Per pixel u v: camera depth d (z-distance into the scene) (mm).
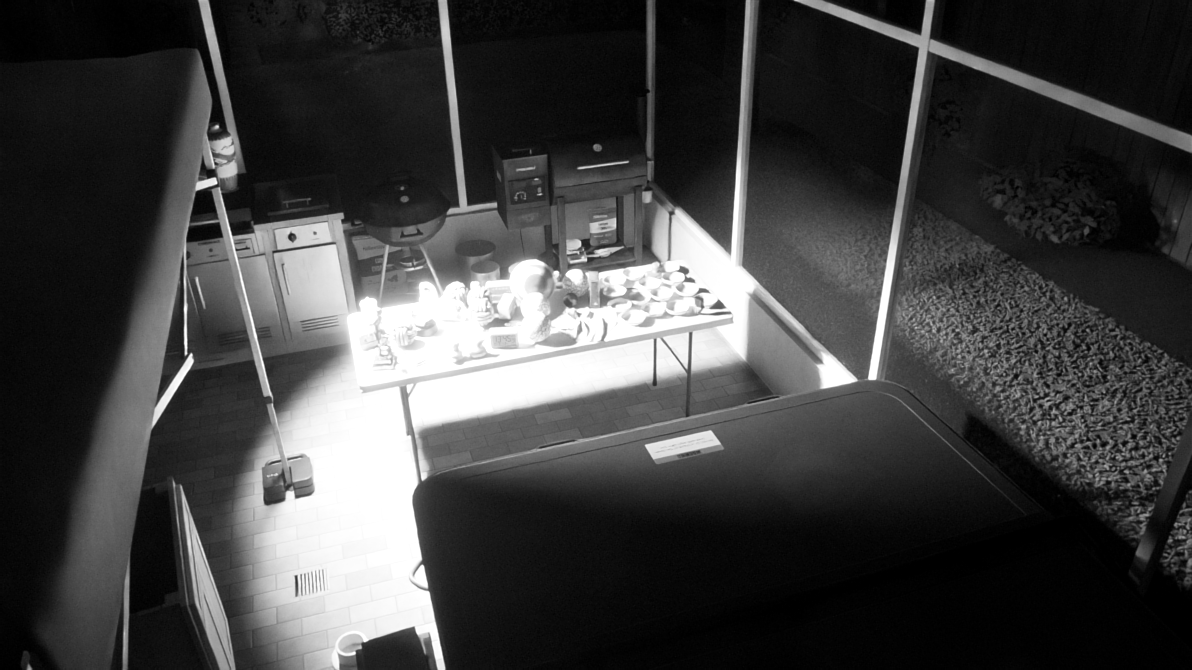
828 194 7660
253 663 3599
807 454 3192
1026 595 2592
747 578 2677
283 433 4925
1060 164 6407
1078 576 2648
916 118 3512
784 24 10532
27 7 11786
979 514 2888
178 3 12339
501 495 3044
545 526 2903
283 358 5592
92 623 1209
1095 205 6478
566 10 13026
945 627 2502
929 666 2393
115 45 12344
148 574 3360
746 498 2995
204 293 5263
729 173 8109
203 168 8524
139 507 3219
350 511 4373
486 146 8891
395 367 4115
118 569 1361
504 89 10591
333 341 5697
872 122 9301
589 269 6556
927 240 6870
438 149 8840
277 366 5513
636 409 5057
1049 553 2729
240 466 4684
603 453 3232
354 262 6240
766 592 2622
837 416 3390
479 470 3166
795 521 2889
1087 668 2375
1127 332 5635
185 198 2568
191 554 3051
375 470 4639
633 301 4541
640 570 2719
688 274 4851
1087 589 2605
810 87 10442
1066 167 6479
